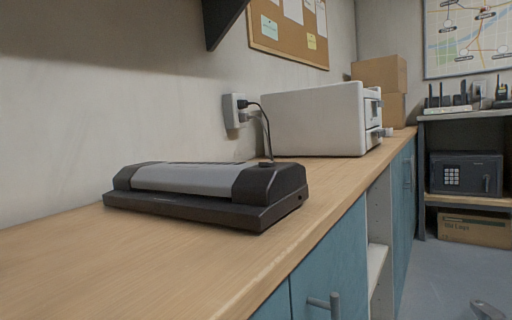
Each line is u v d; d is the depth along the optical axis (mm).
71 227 434
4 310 235
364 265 653
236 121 916
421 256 1747
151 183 487
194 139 821
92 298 239
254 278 249
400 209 1233
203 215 384
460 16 1969
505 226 1728
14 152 474
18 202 478
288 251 298
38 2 504
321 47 1651
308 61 1491
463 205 1781
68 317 217
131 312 216
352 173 645
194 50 821
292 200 404
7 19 469
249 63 1056
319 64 1625
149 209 454
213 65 890
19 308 236
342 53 2053
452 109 1785
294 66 1378
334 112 871
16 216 476
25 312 229
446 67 2056
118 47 627
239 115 921
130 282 259
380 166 744
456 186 1832
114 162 619
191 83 811
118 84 627
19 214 480
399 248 1204
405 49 2198
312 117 914
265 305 286
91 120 578
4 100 464
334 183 567
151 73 699
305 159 923
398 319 1241
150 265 289
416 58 2166
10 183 470
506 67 1875
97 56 588
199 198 423
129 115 649
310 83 1544
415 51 2163
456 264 1626
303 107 926
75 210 534
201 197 428
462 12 1960
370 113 922
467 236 1844
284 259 289
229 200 397
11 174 471
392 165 1030
